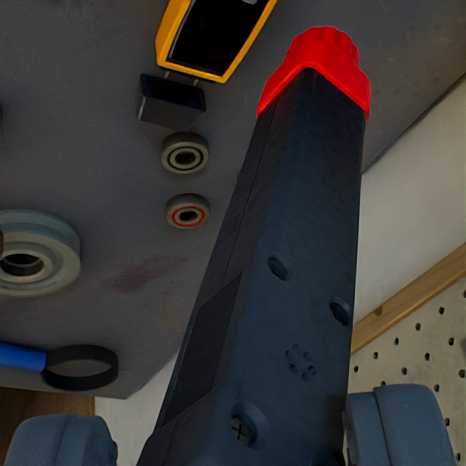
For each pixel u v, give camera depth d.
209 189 0.663
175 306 0.830
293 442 0.093
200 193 0.667
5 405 1.594
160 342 0.898
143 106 0.534
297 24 0.521
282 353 0.102
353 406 0.088
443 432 0.083
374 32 0.536
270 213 0.122
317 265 0.120
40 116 0.563
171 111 0.542
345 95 0.168
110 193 0.650
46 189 0.635
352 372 0.611
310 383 0.102
